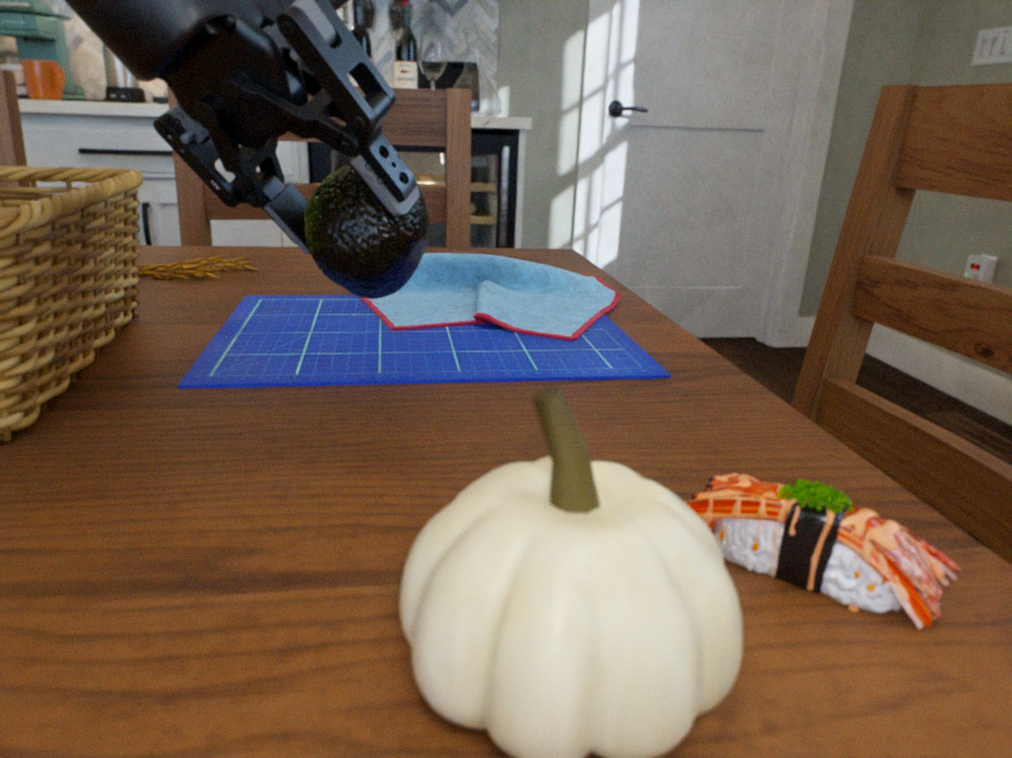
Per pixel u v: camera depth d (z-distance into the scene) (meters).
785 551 0.256
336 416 0.389
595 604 0.164
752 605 0.248
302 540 0.276
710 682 0.177
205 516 0.289
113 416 0.379
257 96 0.340
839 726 0.199
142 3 0.307
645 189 2.992
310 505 0.300
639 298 0.672
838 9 2.735
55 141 1.944
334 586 0.250
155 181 2.034
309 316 0.566
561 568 0.166
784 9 2.823
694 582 0.175
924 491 0.542
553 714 0.160
